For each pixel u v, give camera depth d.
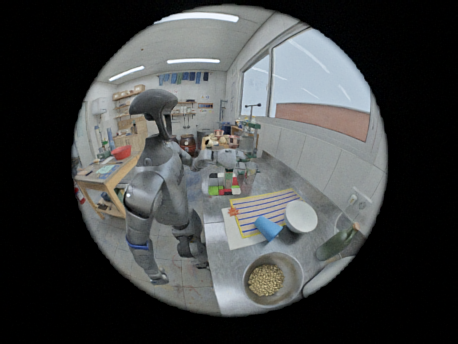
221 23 0.525
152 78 1.836
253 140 0.652
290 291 0.083
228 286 0.145
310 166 0.506
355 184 0.226
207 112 2.771
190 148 2.581
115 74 0.878
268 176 0.719
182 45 0.939
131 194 0.130
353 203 0.197
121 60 0.587
